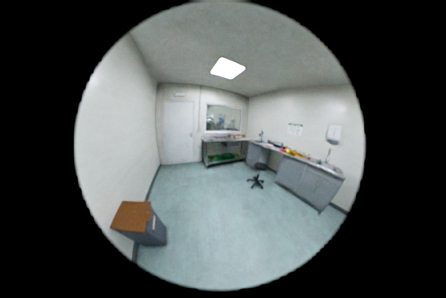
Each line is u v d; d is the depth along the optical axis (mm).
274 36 341
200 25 327
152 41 359
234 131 3207
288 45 379
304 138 1382
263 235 634
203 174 2154
